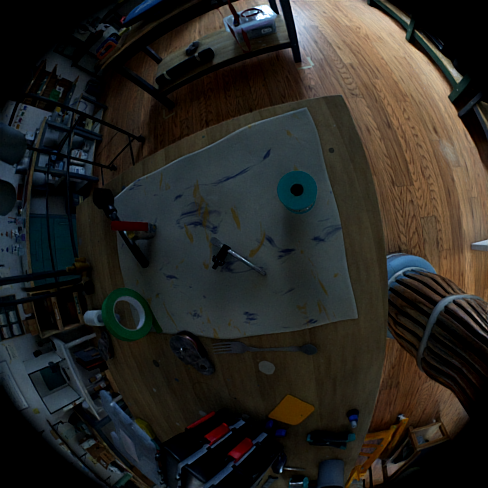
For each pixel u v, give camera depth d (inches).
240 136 12.55
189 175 14.05
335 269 11.05
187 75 42.10
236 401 13.91
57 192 63.34
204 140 13.56
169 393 16.70
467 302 11.41
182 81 43.74
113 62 26.85
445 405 27.18
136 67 64.20
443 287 17.25
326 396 11.36
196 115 51.94
